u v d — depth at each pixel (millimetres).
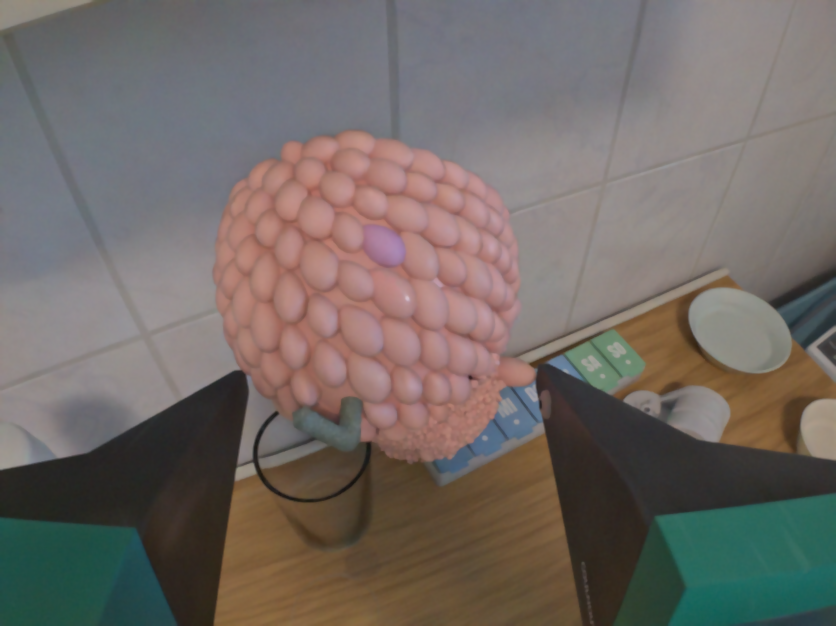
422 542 394
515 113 319
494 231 116
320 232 100
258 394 392
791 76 401
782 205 539
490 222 115
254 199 108
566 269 446
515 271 121
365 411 108
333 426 102
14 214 234
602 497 88
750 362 477
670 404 449
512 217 378
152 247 279
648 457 85
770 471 78
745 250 568
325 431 101
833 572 61
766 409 450
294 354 102
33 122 212
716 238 521
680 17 316
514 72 299
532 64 300
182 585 82
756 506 69
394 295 99
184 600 82
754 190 493
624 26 305
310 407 109
